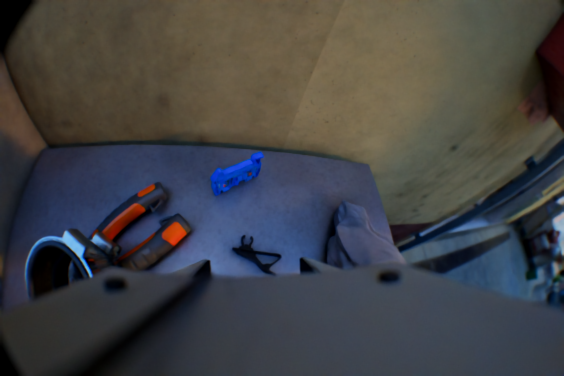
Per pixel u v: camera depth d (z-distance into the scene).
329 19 0.120
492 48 0.113
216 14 0.104
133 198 0.140
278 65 0.159
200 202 0.181
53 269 0.060
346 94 0.196
